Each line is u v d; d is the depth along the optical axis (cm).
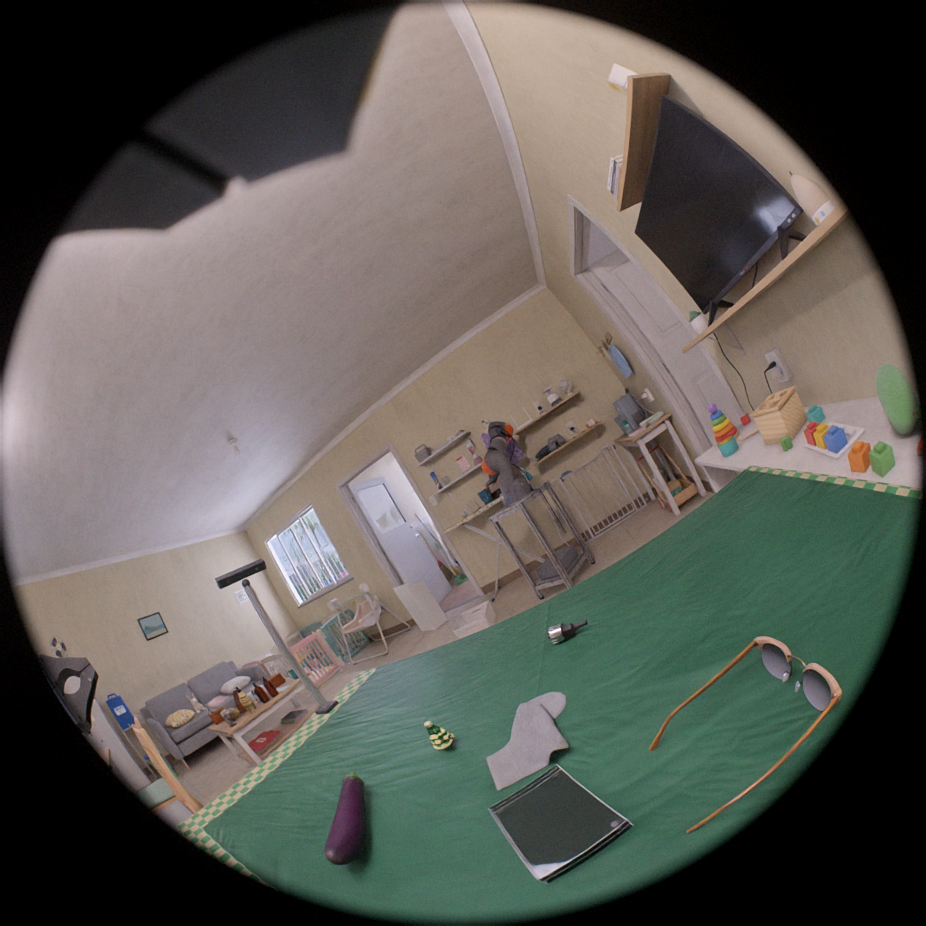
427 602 346.9
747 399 110.6
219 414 218.9
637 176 70.4
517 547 338.8
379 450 399.8
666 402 219.1
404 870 13.6
